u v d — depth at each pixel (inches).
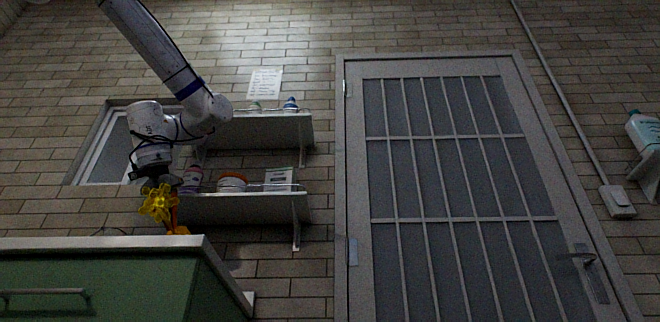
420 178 59.44
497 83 71.94
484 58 75.87
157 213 42.47
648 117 57.78
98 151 67.15
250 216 52.91
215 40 82.11
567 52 75.63
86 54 80.66
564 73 71.92
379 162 61.60
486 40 78.87
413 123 66.50
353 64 76.13
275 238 53.27
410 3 88.28
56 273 31.18
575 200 55.64
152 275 30.79
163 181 45.05
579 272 49.24
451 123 65.76
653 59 73.48
